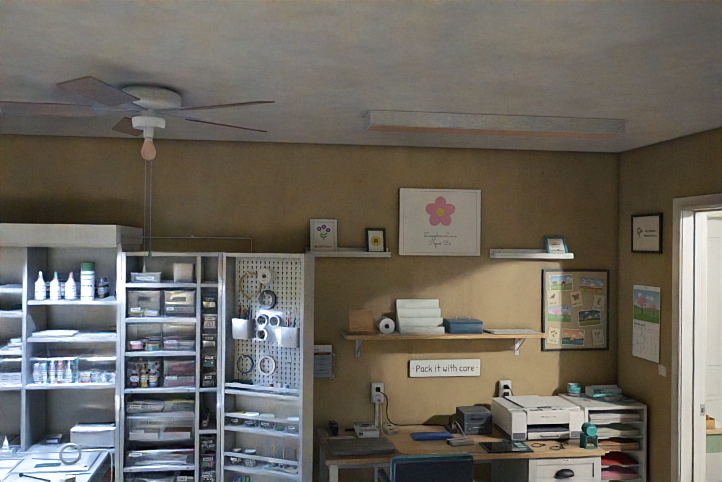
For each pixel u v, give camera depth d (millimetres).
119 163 3947
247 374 3513
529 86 2587
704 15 1778
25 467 3243
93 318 3899
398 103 2921
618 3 1696
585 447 3701
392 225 4169
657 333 3925
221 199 4027
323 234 4080
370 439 3761
